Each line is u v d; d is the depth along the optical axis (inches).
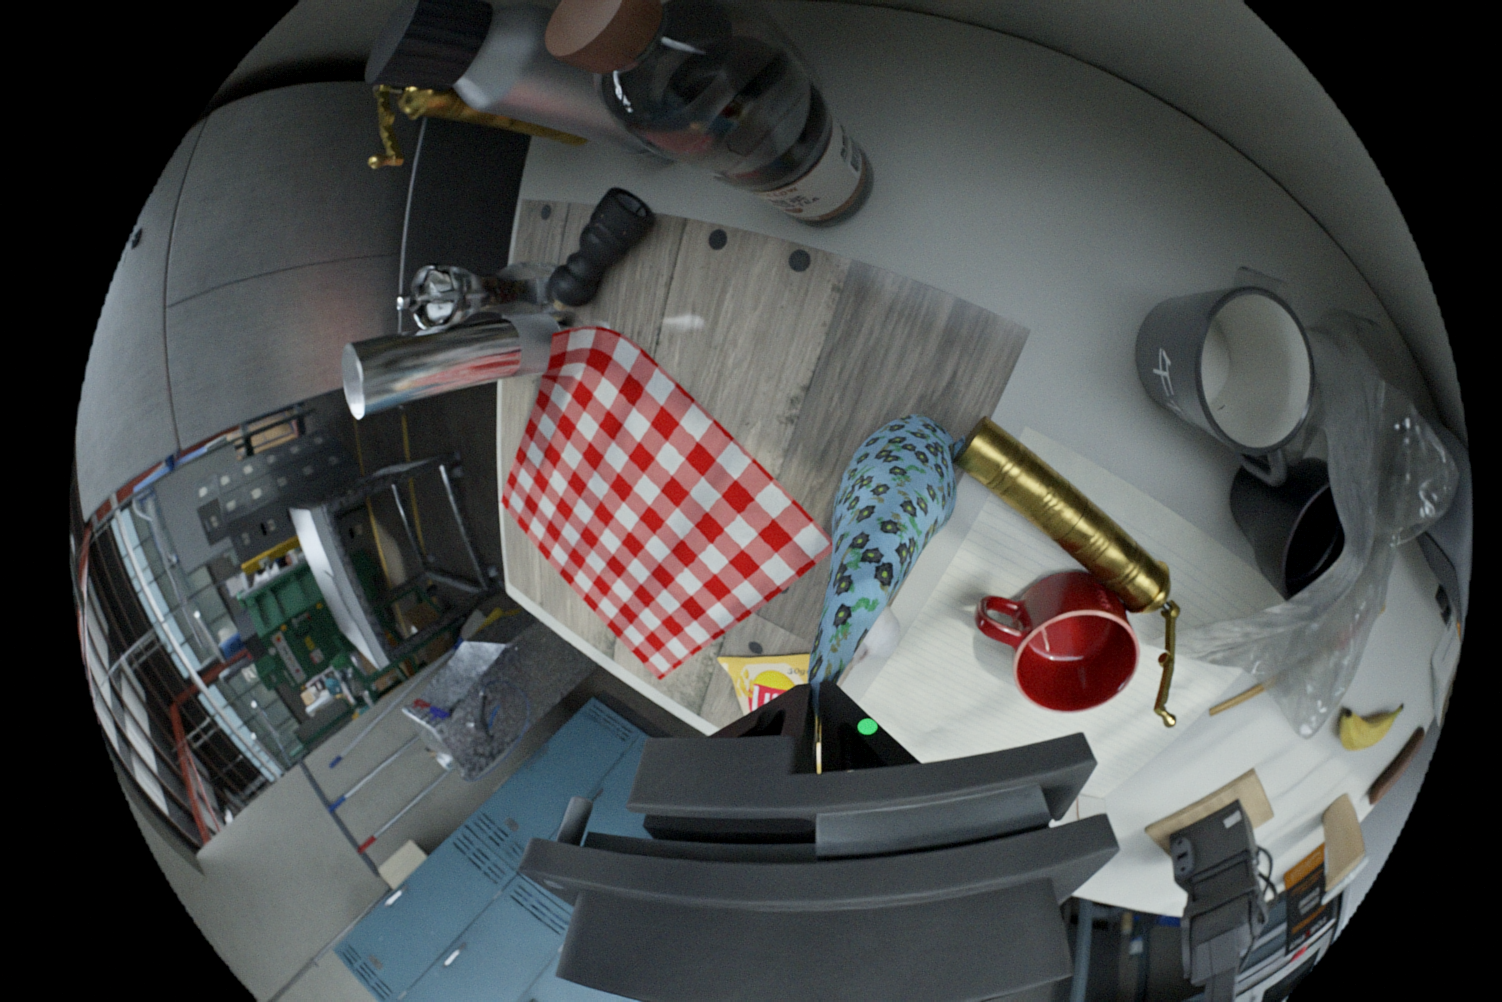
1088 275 8.25
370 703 76.78
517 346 12.21
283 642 92.96
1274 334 4.83
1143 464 9.31
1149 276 7.51
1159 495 9.35
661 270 12.64
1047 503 9.49
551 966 36.96
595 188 12.33
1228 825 9.58
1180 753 11.28
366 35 5.23
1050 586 10.77
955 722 14.89
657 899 2.23
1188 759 11.18
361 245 13.35
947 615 13.41
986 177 8.27
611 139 8.66
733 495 14.79
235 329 9.01
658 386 14.31
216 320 7.79
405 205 14.26
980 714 14.31
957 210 8.94
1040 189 7.85
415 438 79.25
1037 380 9.84
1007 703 13.69
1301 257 4.75
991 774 2.54
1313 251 4.37
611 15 2.49
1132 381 8.73
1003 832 2.23
